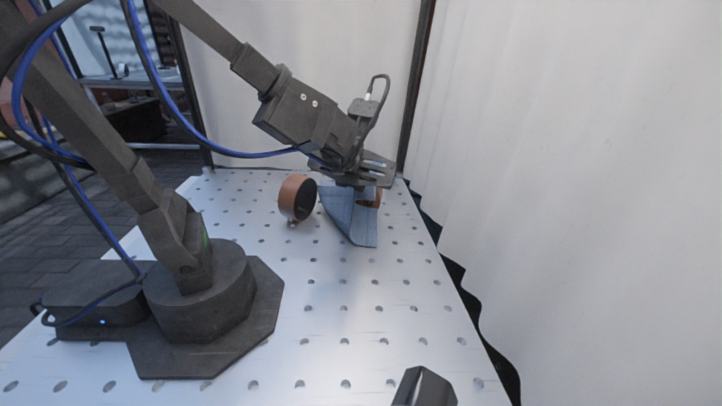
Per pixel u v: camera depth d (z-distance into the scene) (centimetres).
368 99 42.8
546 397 25.8
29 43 15.2
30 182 179.3
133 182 24.4
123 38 249.2
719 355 13.9
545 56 29.5
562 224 24.8
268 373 31.2
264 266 44.7
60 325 30.4
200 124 70.3
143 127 288.7
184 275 29.1
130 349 31.9
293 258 48.0
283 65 25.8
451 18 50.9
